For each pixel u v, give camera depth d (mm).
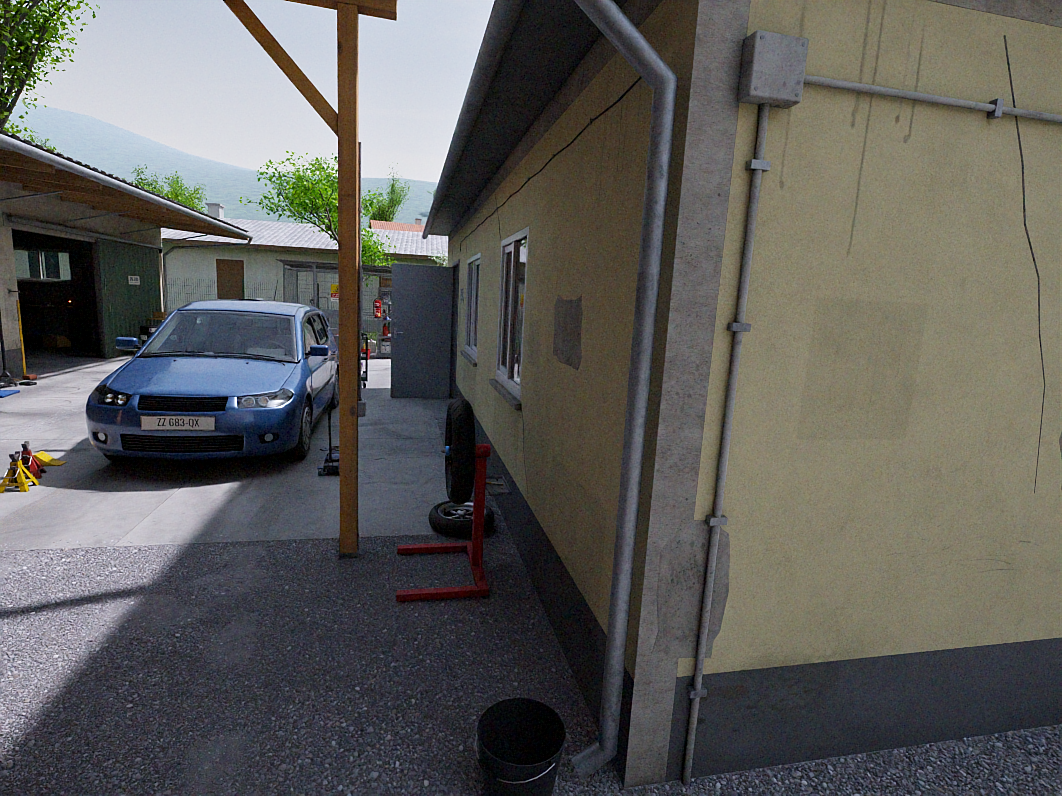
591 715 2177
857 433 1801
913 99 1615
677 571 1749
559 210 2729
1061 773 2026
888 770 1990
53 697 2133
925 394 1830
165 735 1976
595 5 1423
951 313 1794
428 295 8460
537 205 3182
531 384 3266
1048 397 1943
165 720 2050
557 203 2766
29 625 2567
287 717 2096
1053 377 1932
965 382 1856
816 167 1605
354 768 1888
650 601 1749
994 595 2059
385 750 1964
